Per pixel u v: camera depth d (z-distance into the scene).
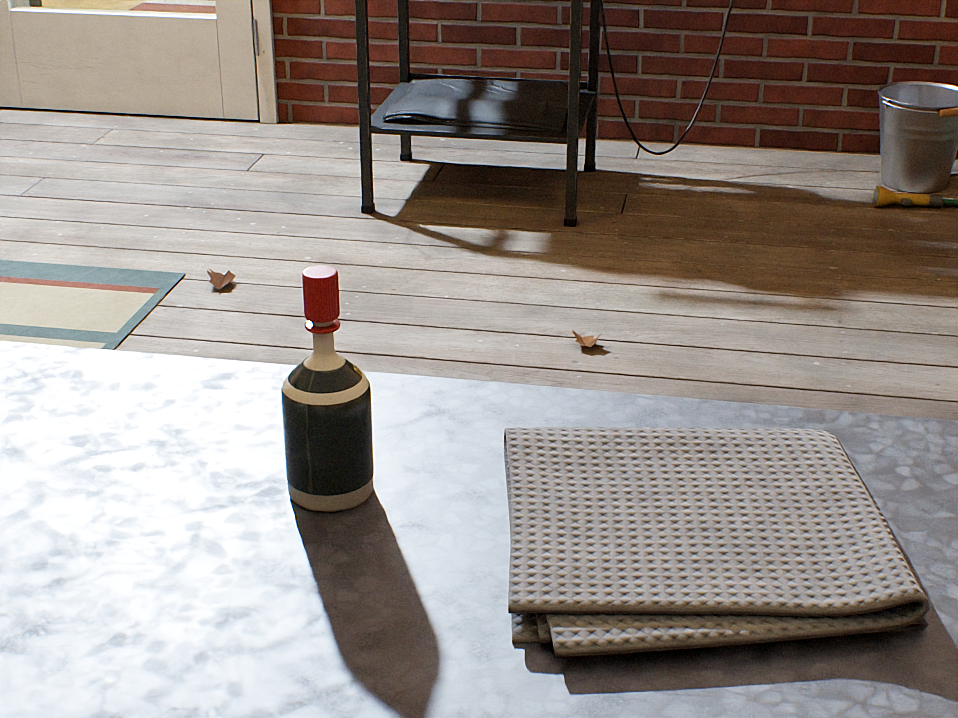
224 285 3.095
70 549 0.601
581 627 0.539
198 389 0.732
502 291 3.082
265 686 0.521
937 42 3.774
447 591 0.574
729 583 0.560
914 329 2.909
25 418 0.704
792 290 3.088
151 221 3.465
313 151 3.957
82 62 4.215
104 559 0.594
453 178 3.752
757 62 3.881
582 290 3.087
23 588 0.575
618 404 0.718
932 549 0.601
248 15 4.063
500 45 3.989
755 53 3.872
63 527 0.616
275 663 0.533
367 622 0.555
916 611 0.543
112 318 2.943
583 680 0.524
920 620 0.548
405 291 3.082
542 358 2.786
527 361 2.774
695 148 3.983
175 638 0.546
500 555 0.597
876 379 2.706
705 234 3.387
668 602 0.548
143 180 3.737
